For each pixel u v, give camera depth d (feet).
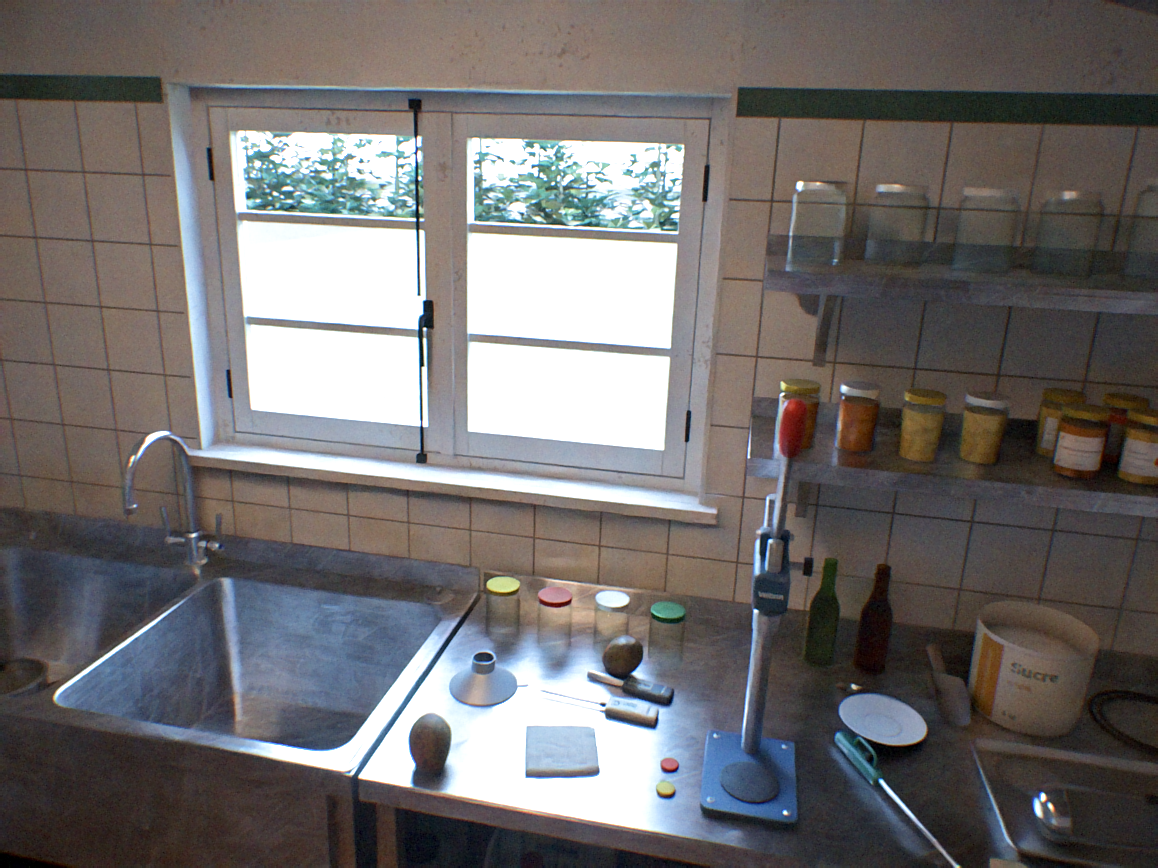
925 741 4.929
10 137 6.257
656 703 5.190
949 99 4.928
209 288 6.519
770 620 4.122
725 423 5.733
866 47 4.948
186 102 6.099
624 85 5.270
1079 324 5.116
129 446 6.792
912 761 4.755
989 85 4.872
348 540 6.607
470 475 6.315
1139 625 5.531
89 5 5.854
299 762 4.548
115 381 6.650
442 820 7.176
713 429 5.762
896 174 5.099
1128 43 4.679
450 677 5.376
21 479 7.109
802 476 4.779
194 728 6.337
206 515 6.820
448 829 7.189
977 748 4.857
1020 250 5.057
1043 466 4.846
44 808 5.061
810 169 5.190
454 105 5.758
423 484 6.191
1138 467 4.552
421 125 5.849
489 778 4.501
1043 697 4.928
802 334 5.468
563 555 6.257
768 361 5.560
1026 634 5.344
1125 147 4.817
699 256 5.707
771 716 5.106
